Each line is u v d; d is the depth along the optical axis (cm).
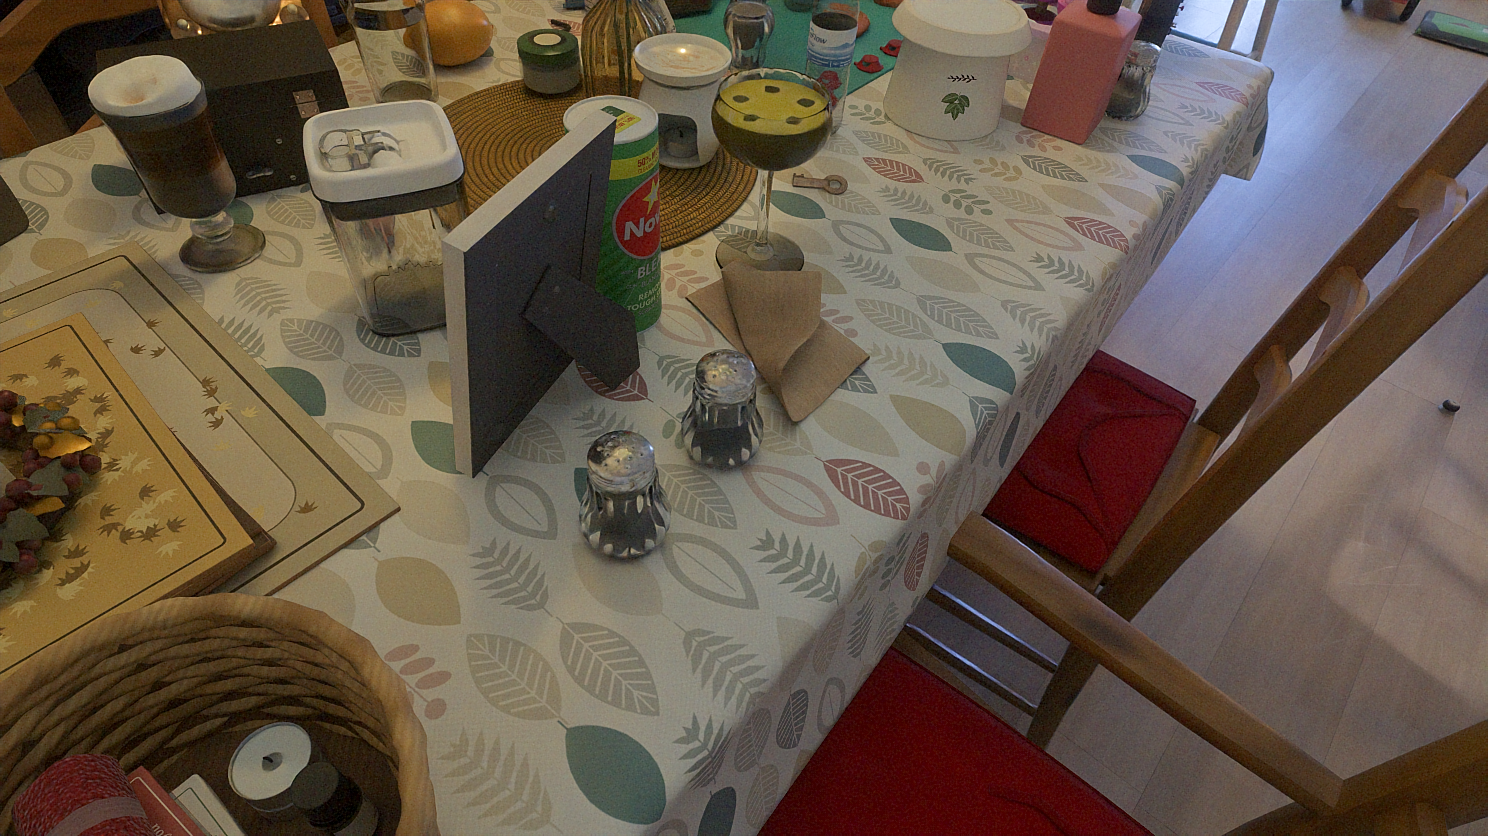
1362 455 170.9
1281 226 228.9
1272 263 216.4
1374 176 251.0
